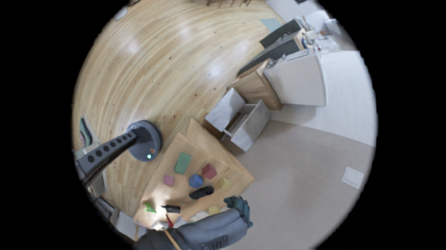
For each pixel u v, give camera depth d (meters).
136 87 0.599
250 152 0.611
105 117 0.417
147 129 0.581
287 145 0.414
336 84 0.215
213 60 0.863
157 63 0.637
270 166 0.418
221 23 0.731
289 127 0.472
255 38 0.969
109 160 0.181
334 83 0.233
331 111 0.239
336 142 0.164
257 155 0.545
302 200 0.165
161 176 0.239
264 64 0.486
